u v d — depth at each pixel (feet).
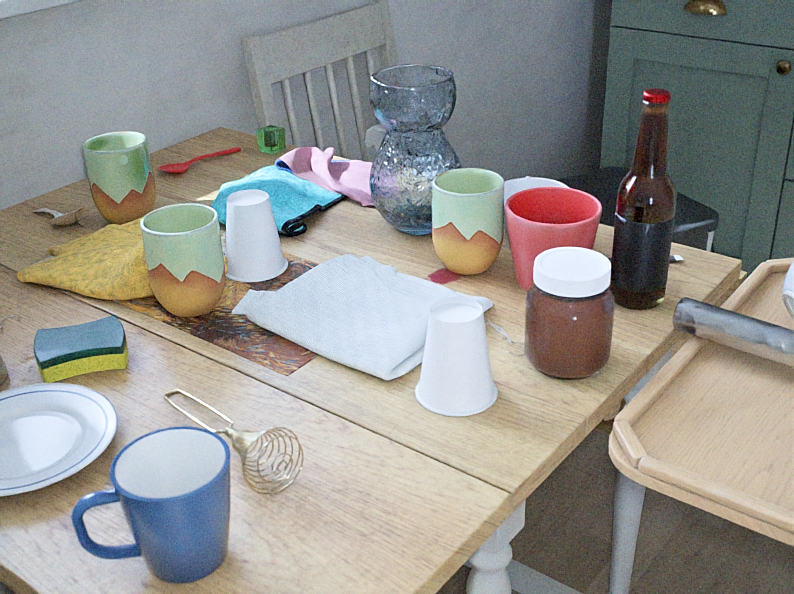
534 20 8.028
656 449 2.813
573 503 6.248
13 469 2.775
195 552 2.334
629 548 4.389
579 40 8.747
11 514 2.644
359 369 3.181
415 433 2.904
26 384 3.203
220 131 5.366
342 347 3.248
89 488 2.729
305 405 3.048
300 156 4.645
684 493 2.653
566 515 6.151
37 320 3.575
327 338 3.312
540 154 8.750
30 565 2.472
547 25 8.219
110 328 3.321
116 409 3.062
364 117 6.599
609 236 4.048
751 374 3.135
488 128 7.917
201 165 4.916
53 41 4.586
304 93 6.060
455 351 2.902
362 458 2.808
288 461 2.806
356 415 2.993
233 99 5.599
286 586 2.381
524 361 3.231
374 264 3.839
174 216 3.574
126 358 3.279
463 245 3.660
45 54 4.571
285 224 4.087
